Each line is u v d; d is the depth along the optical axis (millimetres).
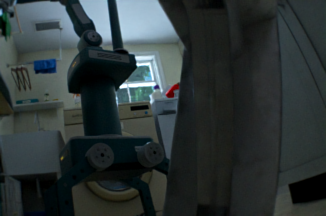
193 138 204
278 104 187
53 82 2743
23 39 2586
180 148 205
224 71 151
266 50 202
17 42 2596
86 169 832
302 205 811
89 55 1035
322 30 676
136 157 1017
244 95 199
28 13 2260
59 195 739
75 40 2878
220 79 153
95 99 1097
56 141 1924
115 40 1173
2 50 2110
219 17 143
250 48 208
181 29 191
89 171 835
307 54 754
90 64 1046
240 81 203
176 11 171
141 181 1279
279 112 185
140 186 1263
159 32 3109
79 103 2026
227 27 143
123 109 1963
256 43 207
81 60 1043
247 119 193
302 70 788
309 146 786
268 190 171
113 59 1098
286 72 878
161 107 2046
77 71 1070
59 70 2822
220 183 172
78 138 916
